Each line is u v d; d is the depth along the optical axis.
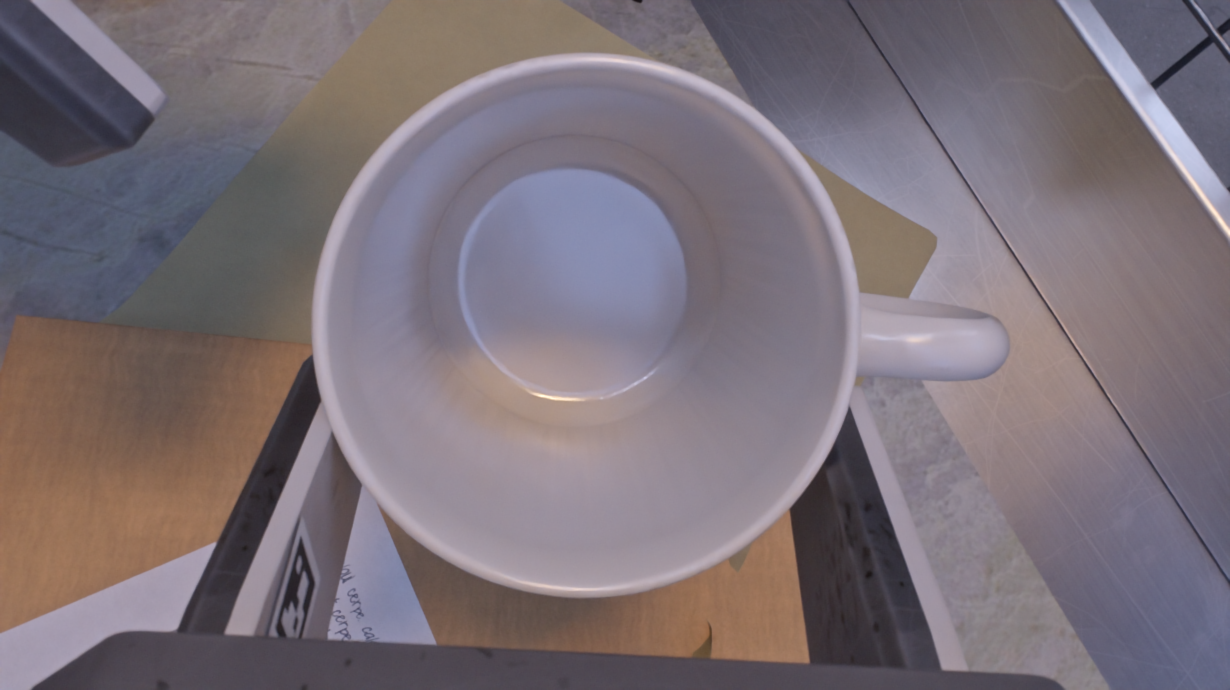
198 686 0.084
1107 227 0.357
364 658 0.088
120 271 0.329
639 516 0.158
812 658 0.135
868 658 0.112
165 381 0.315
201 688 0.084
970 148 0.404
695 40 0.411
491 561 0.135
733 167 0.155
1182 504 0.378
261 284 0.336
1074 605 0.357
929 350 0.143
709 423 0.184
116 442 0.305
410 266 0.190
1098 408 0.389
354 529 0.310
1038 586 0.356
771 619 0.328
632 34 0.406
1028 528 0.365
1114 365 0.381
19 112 0.104
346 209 0.125
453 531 0.137
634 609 0.319
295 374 0.324
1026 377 0.387
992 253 0.405
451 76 0.380
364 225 0.131
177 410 0.312
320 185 0.354
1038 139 0.370
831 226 0.130
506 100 0.133
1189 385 0.353
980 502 0.363
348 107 0.367
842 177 0.403
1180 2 1.795
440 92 0.377
